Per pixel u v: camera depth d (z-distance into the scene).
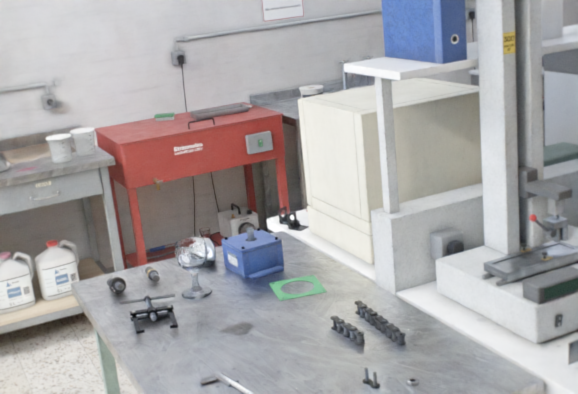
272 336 1.972
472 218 2.210
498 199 2.041
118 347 1.998
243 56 4.954
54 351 4.083
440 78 5.594
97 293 2.346
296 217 2.744
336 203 2.440
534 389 1.654
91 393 3.639
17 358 4.049
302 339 1.941
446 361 1.773
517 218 2.042
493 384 1.665
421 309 2.050
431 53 2.005
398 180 2.300
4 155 4.323
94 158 4.042
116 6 4.573
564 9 5.930
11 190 3.872
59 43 4.483
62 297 4.219
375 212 2.161
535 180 2.008
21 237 4.611
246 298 2.206
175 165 4.268
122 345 2.007
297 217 2.831
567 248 1.979
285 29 5.034
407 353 1.825
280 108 4.871
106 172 4.059
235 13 4.877
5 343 4.230
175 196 4.952
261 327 2.026
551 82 2.960
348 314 2.048
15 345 4.195
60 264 4.177
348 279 2.262
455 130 2.348
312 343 1.917
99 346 2.453
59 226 4.689
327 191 2.477
